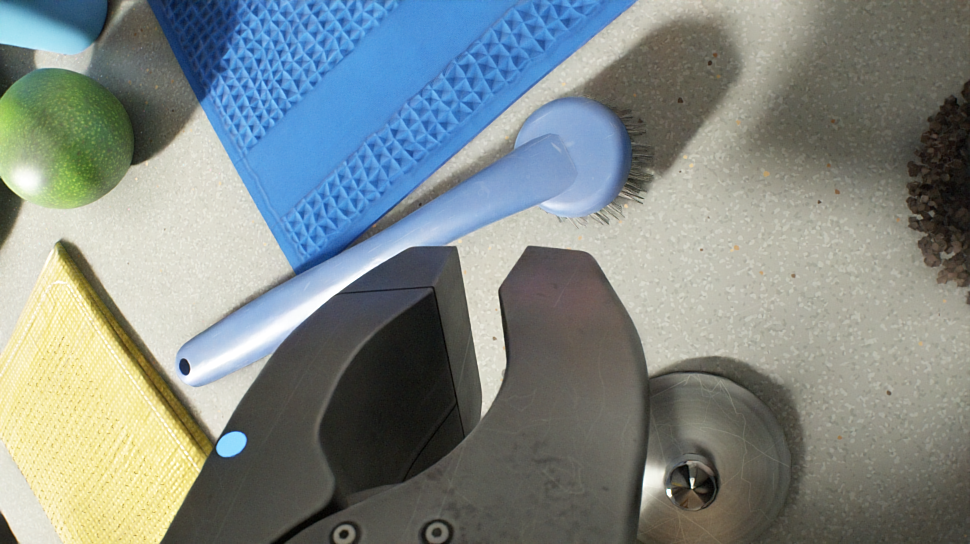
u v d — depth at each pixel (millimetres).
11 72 358
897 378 203
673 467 204
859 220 207
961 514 194
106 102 279
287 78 281
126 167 294
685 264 227
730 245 222
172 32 305
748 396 214
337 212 272
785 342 216
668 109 229
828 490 210
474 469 86
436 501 83
